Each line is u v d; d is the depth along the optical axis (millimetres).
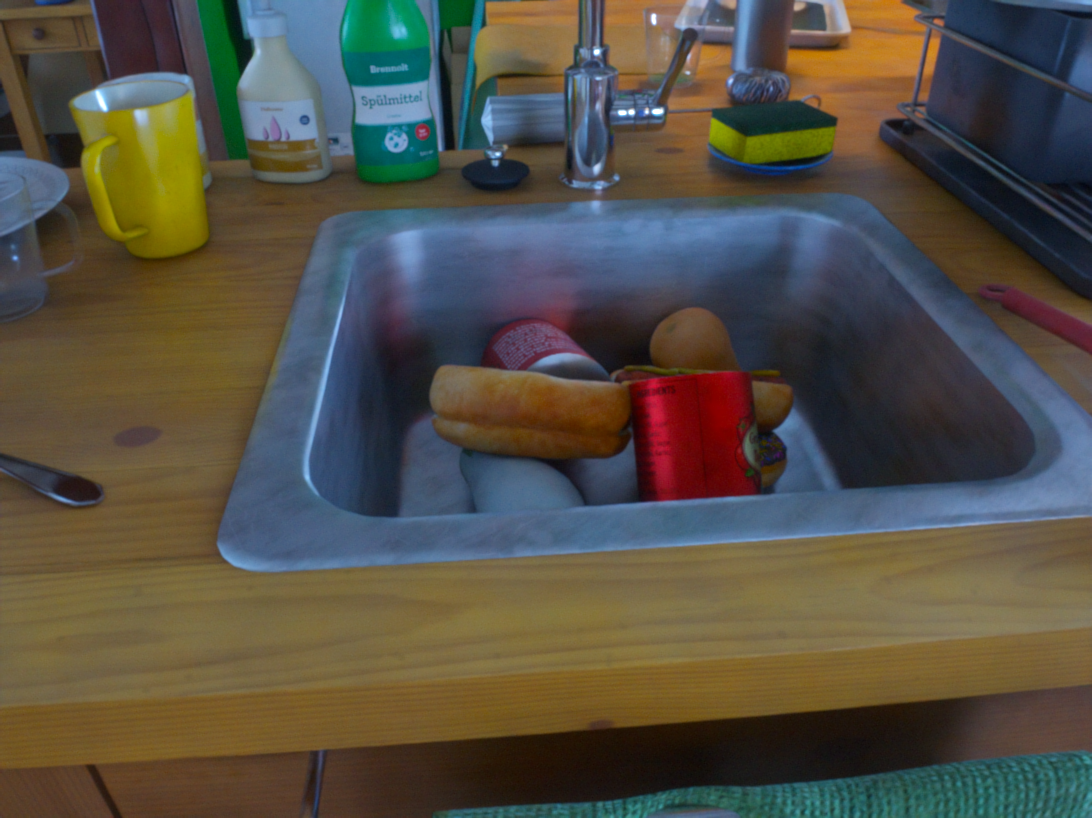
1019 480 438
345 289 632
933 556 397
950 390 568
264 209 754
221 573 393
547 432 625
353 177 817
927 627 362
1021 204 738
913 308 615
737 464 591
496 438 633
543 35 1323
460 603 377
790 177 805
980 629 361
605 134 758
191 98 635
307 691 342
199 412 499
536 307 766
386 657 353
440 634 363
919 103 881
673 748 434
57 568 396
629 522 415
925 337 599
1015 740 458
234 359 547
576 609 374
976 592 378
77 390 520
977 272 639
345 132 2476
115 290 630
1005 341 551
